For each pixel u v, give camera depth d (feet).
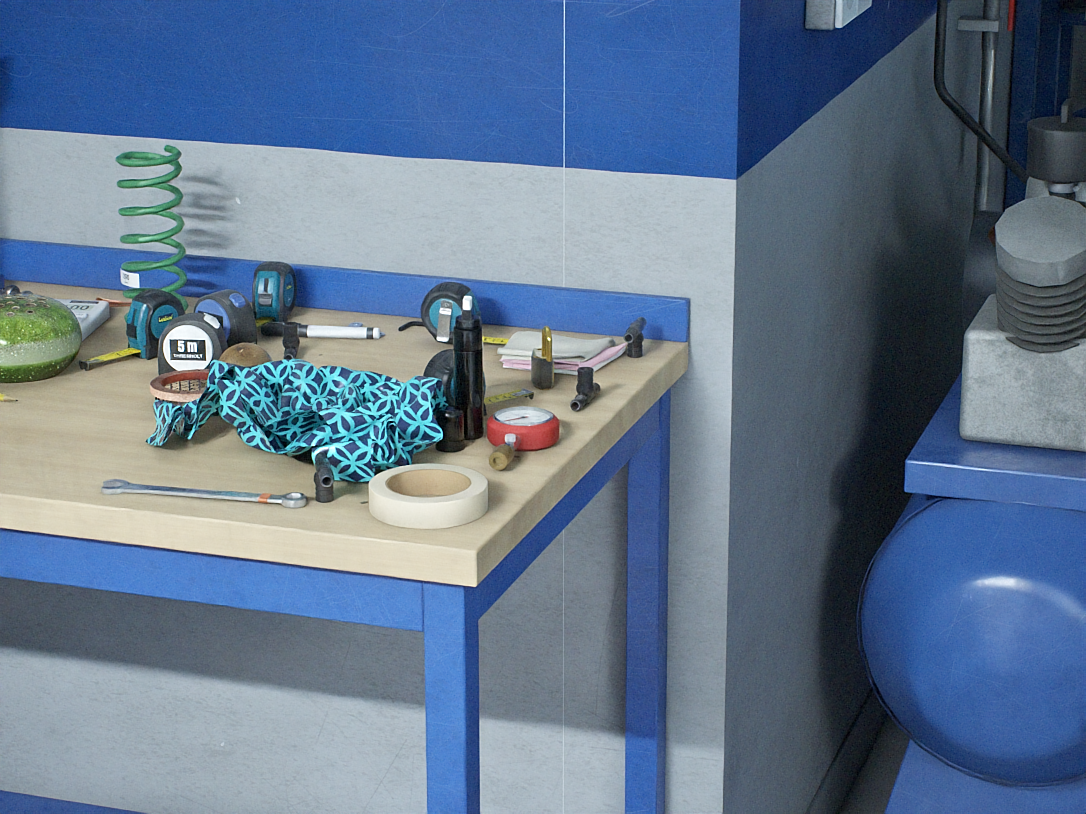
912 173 12.695
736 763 10.246
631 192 9.464
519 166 9.578
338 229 9.893
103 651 10.813
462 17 9.479
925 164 13.018
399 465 8.054
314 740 10.606
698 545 9.792
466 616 7.655
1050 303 10.428
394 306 9.861
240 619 10.550
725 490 9.690
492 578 7.872
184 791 10.889
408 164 9.720
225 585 7.879
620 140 9.420
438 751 7.799
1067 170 10.599
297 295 9.981
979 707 10.548
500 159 9.594
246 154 9.926
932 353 13.788
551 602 10.067
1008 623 10.407
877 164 11.820
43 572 8.080
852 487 12.005
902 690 10.773
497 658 10.217
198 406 8.382
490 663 10.234
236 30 9.787
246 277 10.029
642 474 9.630
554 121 9.482
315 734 10.596
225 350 8.984
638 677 9.884
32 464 8.224
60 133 10.160
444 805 7.848
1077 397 10.676
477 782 7.905
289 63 9.756
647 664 9.855
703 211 9.396
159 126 10.011
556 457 8.282
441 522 7.659
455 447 8.326
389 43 9.602
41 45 10.074
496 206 9.655
